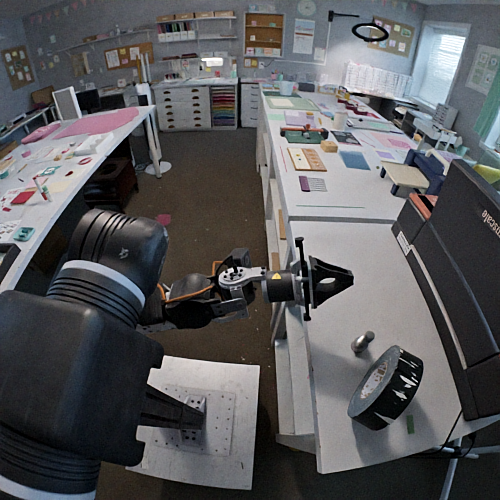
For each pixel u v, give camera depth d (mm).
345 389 399
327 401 385
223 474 574
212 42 2846
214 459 608
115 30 2535
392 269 594
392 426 341
